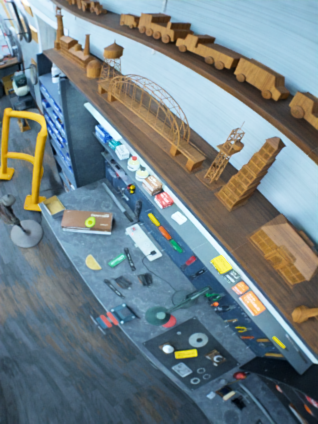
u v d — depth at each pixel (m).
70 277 2.489
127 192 1.915
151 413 1.752
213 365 1.463
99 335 2.200
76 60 1.176
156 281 1.788
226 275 1.175
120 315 1.541
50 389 1.748
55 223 1.915
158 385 1.938
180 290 1.757
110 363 2.033
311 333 0.596
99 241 1.892
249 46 0.547
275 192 0.798
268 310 1.136
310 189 0.672
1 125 3.479
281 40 0.459
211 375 1.410
